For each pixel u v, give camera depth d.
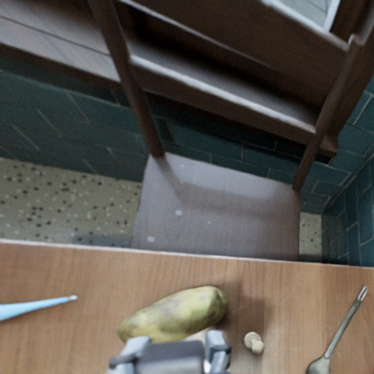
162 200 0.544
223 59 0.560
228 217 0.605
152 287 0.275
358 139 0.724
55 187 0.796
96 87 0.536
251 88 0.605
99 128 0.648
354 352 0.381
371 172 0.795
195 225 0.566
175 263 0.291
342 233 0.988
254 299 0.326
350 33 0.518
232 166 0.830
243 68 0.581
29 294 0.229
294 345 0.339
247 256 0.608
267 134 0.618
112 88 0.482
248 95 0.597
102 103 0.575
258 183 0.661
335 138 0.704
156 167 0.552
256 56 0.382
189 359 0.088
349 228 0.933
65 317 0.238
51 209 0.781
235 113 0.469
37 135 0.665
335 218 1.068
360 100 0.592
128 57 0.374
